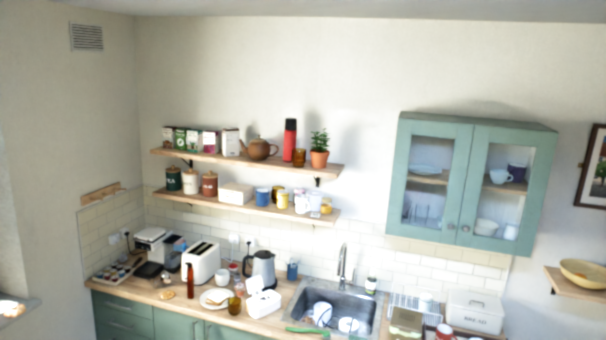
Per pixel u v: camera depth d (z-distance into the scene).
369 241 2.354
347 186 2.323
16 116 1.819
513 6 1.421
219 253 2.507
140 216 2.787
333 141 2.283
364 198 2.309
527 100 1.928
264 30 2.249
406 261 2.313
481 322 2.044
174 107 2.554
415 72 2.057
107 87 2.348
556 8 1.412
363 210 2.328
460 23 1.937
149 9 2.107
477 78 1.973
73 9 2.046
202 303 2.167
